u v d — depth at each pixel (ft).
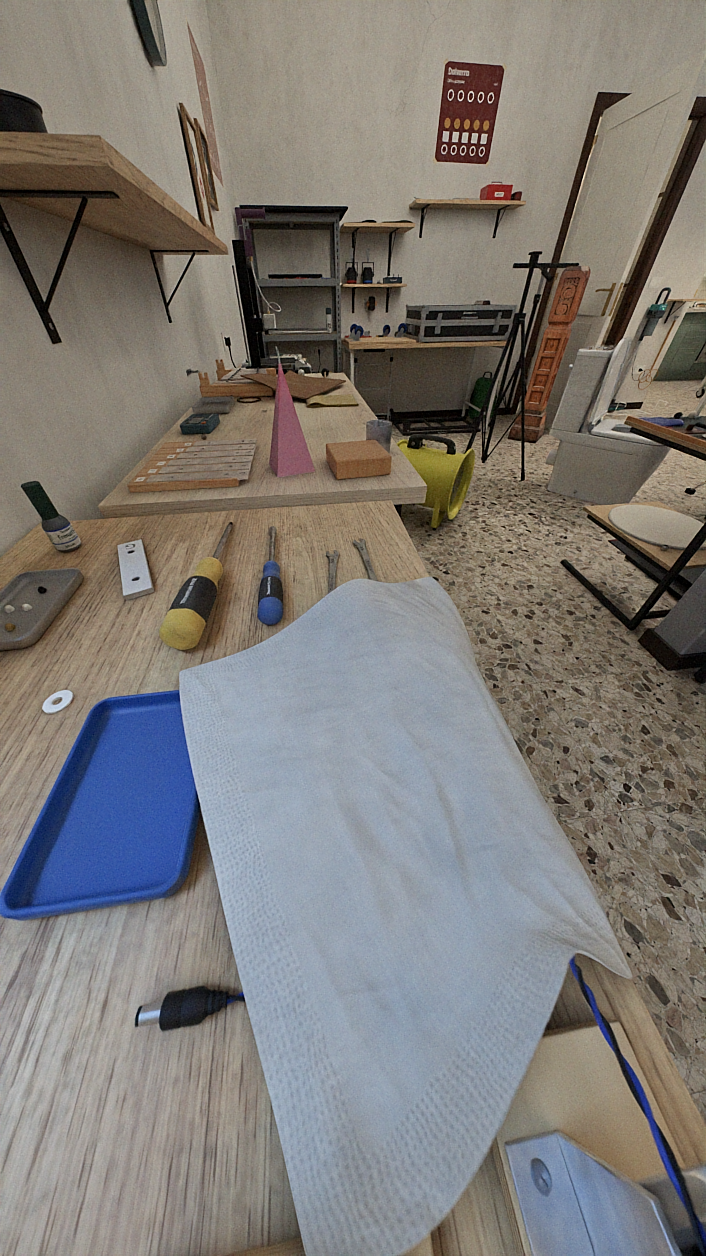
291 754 0.648
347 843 0.539
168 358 3.210
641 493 7.652
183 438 2.326
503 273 10.294
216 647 0.916
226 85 7.618
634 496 7.540
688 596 3.751
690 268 10.776
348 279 9.590
